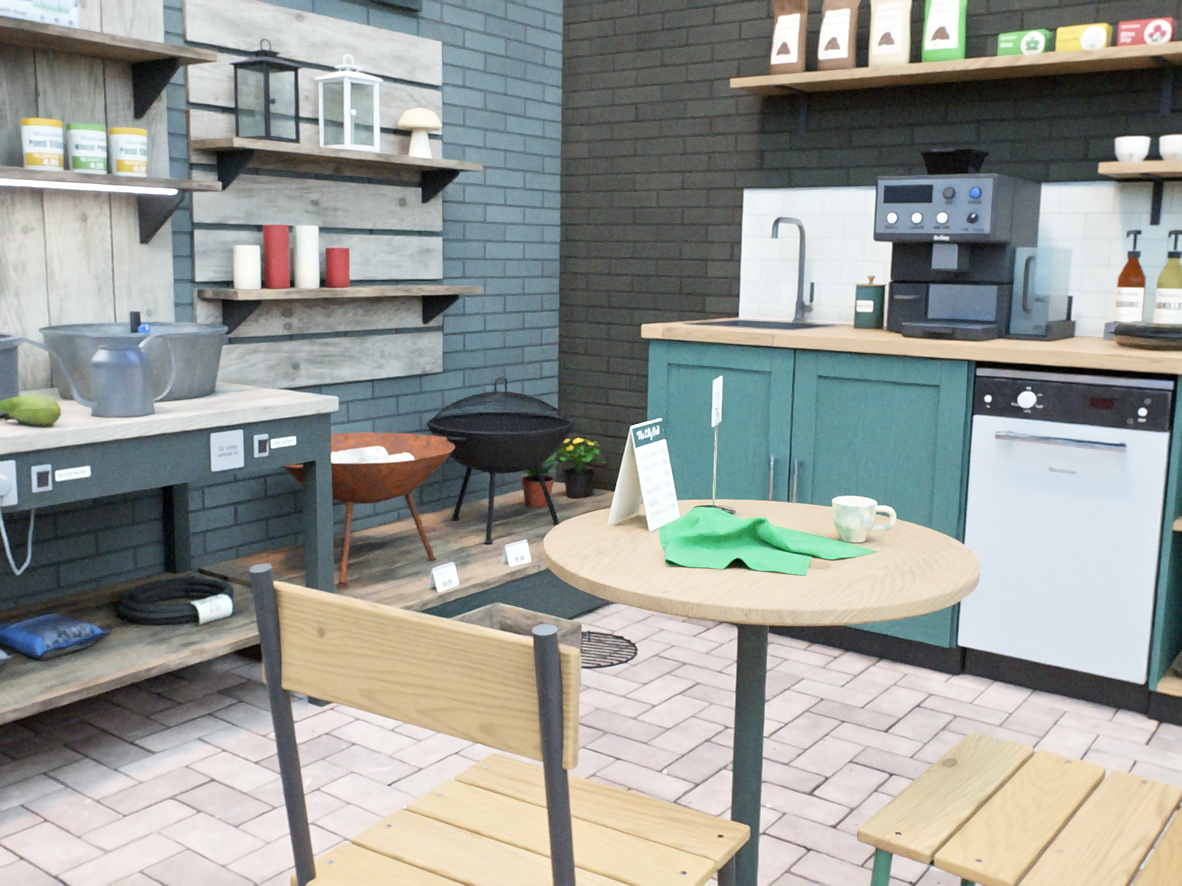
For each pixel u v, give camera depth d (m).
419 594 3.097
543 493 4.166
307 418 2.770
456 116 3.987
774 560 1.531
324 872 1.270
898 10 3.507
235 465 2.607
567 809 1.028
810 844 2.279
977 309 3.238
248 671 3.154
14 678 2.422
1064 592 2.960
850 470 3.270
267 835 2.275
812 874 2.165
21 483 2.222
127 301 3.042
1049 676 3.090
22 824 2.302
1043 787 1.505
